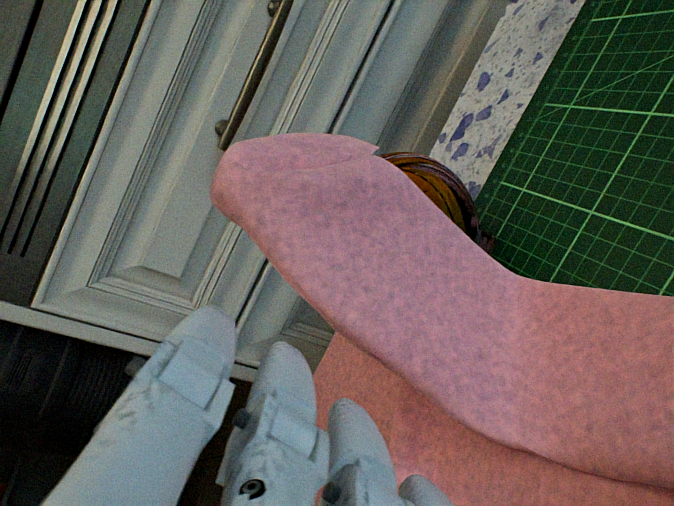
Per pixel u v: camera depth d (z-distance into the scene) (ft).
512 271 0.887
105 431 0.206
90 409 8.597
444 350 0.768
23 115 1.538
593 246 0.764
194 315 0.336
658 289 0.659
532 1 1.139
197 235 1.827
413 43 1.830
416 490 0.356
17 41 1.461
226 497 0.238
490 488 0.780
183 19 1.580
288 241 0.731
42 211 1.646
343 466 0.308
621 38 0.863
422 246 0.813
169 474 0.200
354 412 0.375
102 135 1.613
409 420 0.933
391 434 0.936
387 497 0.291
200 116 1.703
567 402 0.699
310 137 0.912
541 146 0.934
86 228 1.712
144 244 1.795
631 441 0.602
